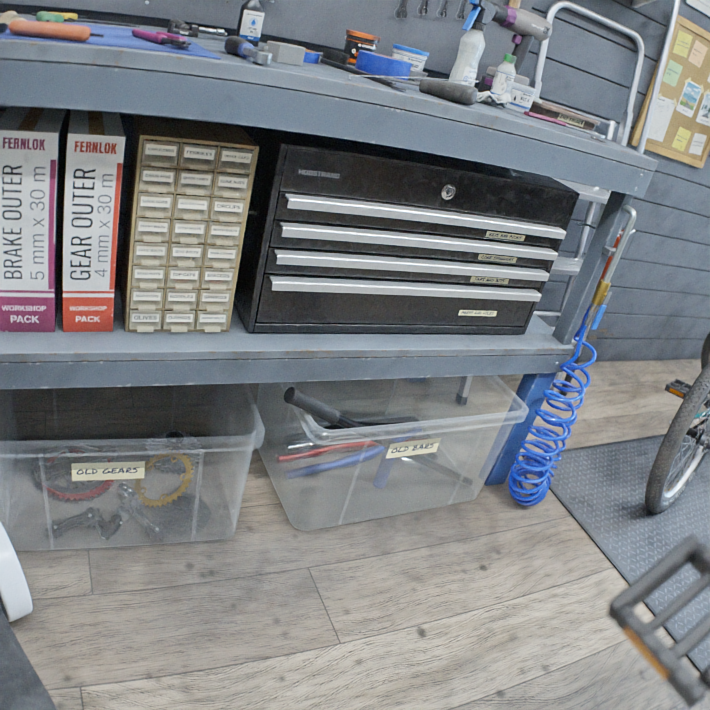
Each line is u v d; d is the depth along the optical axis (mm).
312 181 974
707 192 2158
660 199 2075
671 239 2222
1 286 870
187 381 1034
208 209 947
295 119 840
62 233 1085
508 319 1330
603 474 1757
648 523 1596
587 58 1632
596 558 1437
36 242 856
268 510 1341
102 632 974
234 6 1210
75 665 903
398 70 1082
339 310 1141
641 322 2436
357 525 1366
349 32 1159
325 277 1089
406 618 1169
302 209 996
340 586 1204
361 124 883
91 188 848
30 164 790
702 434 1560
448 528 1424
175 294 999
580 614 1266
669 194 2079
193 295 1014
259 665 1004
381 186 1027
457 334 1299
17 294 887
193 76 752
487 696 1043
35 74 668
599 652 1179
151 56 714
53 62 670
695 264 2374
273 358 1076
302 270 1062
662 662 351
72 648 928
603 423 2032
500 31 1471
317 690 987
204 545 1209
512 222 1168
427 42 1421
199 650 999
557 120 1175
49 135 779
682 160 1987
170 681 932
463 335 1302
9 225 825
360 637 1106
